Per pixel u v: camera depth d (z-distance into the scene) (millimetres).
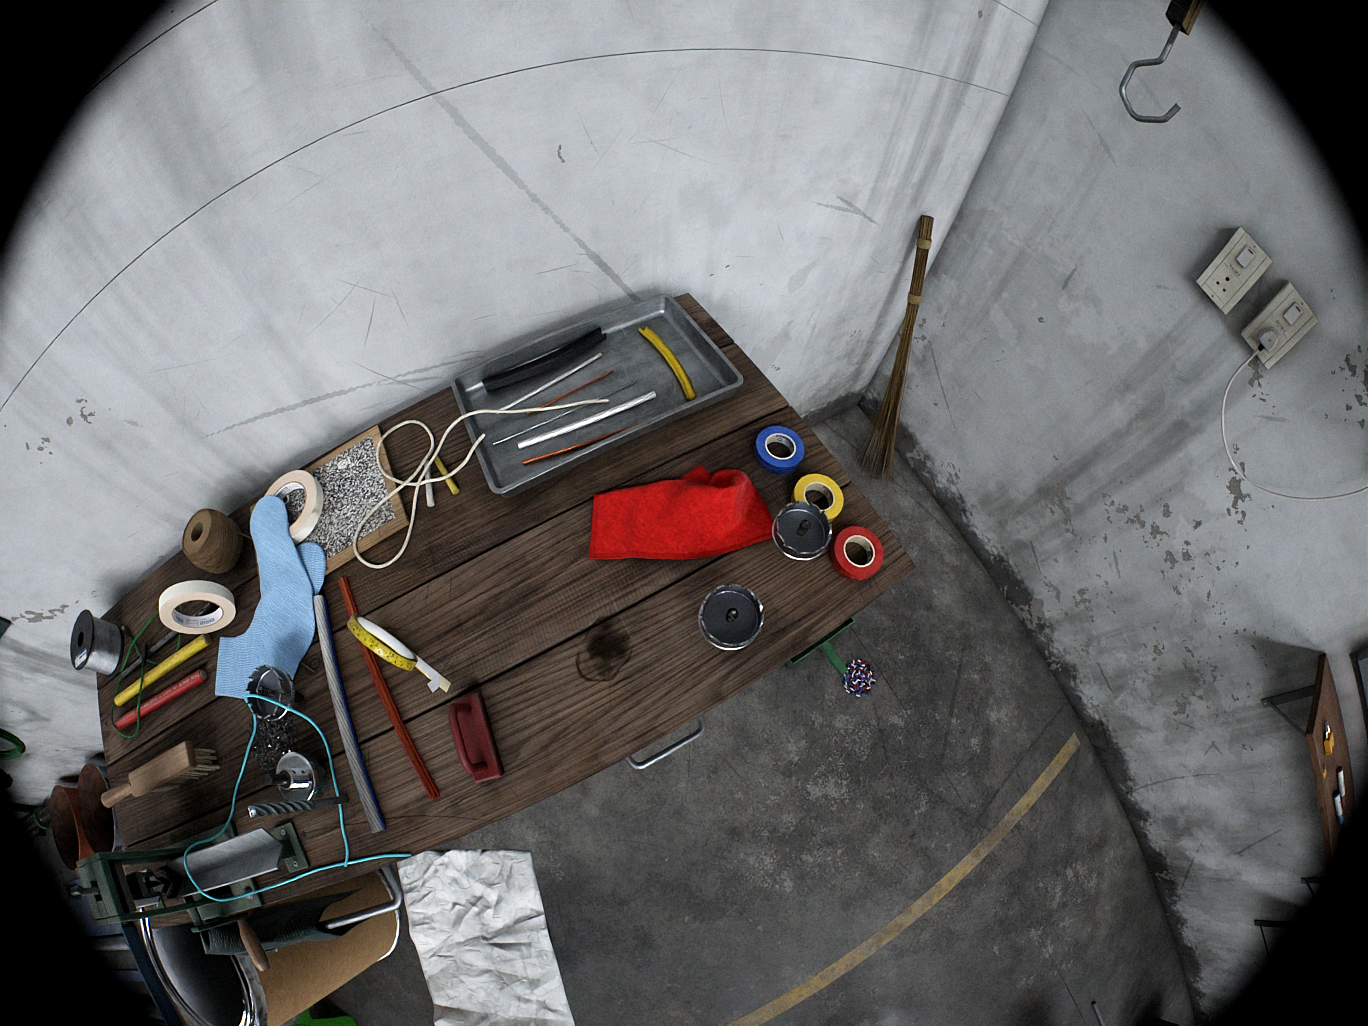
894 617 1387
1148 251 562
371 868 355
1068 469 1015
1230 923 473
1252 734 560
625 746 446
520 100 373
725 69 439
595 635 495
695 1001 859
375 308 494
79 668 305
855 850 1075
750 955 932
